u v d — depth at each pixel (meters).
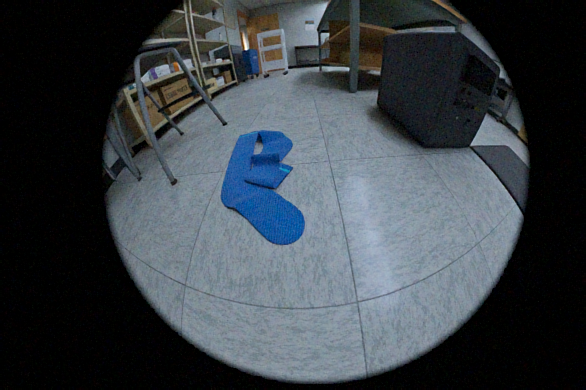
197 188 0.302
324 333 0.105
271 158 0.333
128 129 0.479
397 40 0.340
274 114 0.624
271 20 2.628
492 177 0.259
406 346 0.066
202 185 0.310
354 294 0.146
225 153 0.412
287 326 0.113
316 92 0.907
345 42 1.271
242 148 0.418
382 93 0.572
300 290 0.155
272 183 0.287
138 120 0.415
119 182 0.332
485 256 0.117
